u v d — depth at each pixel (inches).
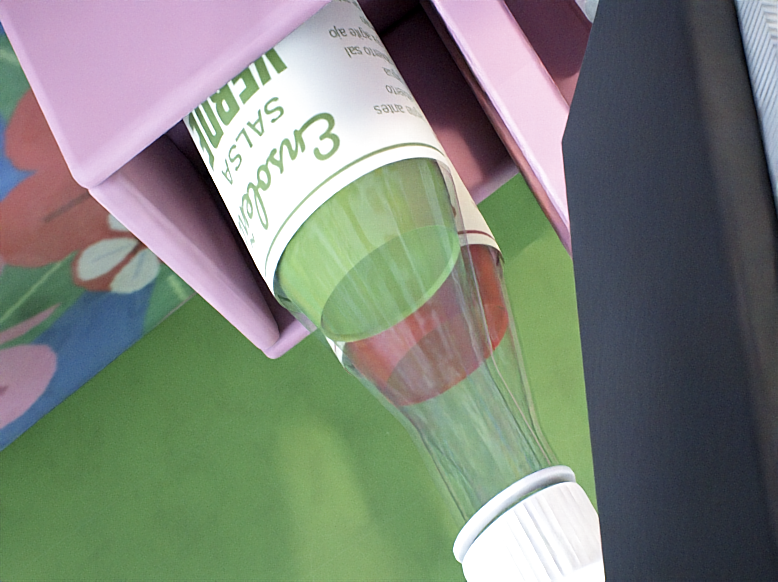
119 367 26.24
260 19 14.26
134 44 14.56
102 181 14.57
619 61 2.57
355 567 24.15
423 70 18.89
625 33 2.54
